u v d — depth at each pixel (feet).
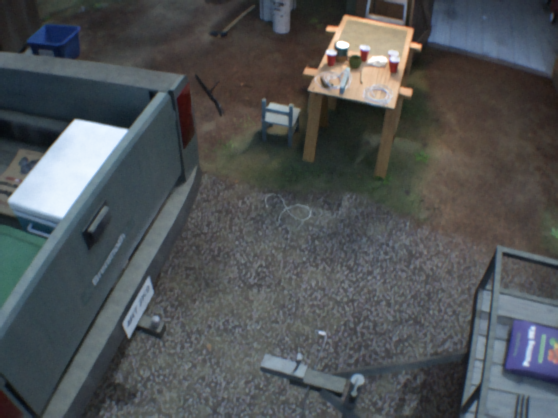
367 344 10.529
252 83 16.448
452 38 18.548
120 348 10.514
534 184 13.463
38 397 6.789
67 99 9.724
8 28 17.087
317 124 13.526
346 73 12.588
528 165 13.963
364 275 11.660
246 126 15.053
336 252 12.095
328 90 12.423
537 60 17.812
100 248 7.733
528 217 12.679
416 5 15.077
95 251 7.604
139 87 8.939
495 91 16.310
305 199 13.181
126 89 9.066
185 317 11.020
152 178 8.911
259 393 9.875
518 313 9.124
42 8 20.968
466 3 20.694
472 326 9.129
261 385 9.988
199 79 16.542
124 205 8.163
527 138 14.747
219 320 10.970
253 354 10.441
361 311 11.053
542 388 8.071
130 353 10.442
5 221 9.127
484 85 16.518
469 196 13.187
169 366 10.261
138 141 8.174
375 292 11.358
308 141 13.817
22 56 9.894
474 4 20.679
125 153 7.901
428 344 10.464
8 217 9.191
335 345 10.538
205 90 16.247
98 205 7.456
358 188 13.407
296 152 14.308
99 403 9.683
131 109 9.372
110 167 7.640
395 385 9.894
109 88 9.177
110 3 20.741
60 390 7.504
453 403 9.553
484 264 11.756
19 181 9.178
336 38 14.054
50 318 6.764
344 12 19.665
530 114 15.540
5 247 7.439
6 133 10.494
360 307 11.119
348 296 11.310
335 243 12.266
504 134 14.847
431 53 17.746
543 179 13.575
